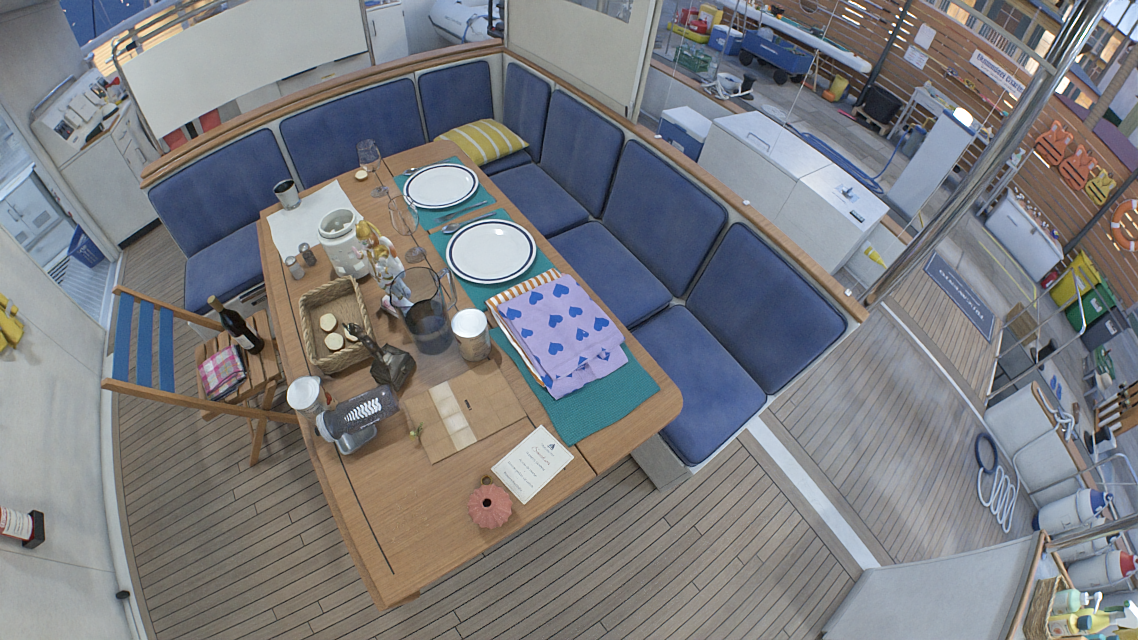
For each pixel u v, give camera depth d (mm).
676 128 2553
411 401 852
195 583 1013
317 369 871
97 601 684
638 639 1175
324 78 2800
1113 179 1664
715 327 1393
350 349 840
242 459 1355
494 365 923
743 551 1372
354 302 978
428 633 1122
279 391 1553
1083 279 2323
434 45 3739
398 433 812
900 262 837
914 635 739
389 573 649
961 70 2983
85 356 1277
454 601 1200
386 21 2729
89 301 1640
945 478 1560
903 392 1853
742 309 1258
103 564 837
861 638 939
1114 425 1531
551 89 1632
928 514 1449
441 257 1099
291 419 1291
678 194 1298
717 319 1370
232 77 1168
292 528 1246
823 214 1880
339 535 1268
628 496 1478
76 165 1249
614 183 1540
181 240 1324
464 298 1027
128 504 1089
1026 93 379
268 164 1427
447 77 1692
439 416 840
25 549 449
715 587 1291
